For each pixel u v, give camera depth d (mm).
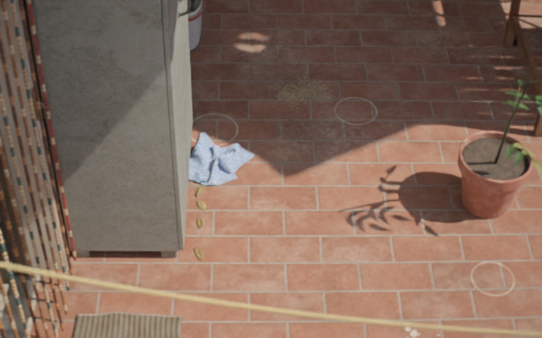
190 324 3367
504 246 3669
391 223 3752
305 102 4296
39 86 3062
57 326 3342
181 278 3524
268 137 4116
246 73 4446
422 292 3494
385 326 3376
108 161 3236
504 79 4459
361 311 3425
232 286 3501
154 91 3032
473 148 3739
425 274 3559
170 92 3039
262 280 3526
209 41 4630
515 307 3444
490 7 4918
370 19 4799
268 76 4432
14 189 3243
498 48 4645
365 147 4080
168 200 3370
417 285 3519
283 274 3549
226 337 3329
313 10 4848
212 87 4364
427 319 3401
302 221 3752
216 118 4203
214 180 3889
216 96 4316
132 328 3336
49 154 3019
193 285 3501
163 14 2833
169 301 3442
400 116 4238
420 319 3401
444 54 4593
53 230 3388
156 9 2817
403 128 4178
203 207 3795
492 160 3688
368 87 4387
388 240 3685
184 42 3568
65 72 2970
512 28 4570
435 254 3634
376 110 4265
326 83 4402
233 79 4411
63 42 2890
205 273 3545
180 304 3433
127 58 2939
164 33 2881
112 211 3404
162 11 2826
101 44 2900
